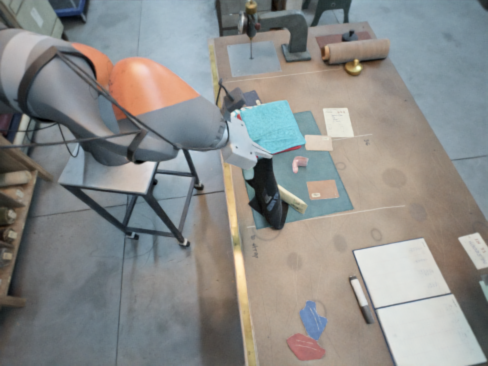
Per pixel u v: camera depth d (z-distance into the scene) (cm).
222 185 194.7
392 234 86.9
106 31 284.4
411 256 82.7
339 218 89.8
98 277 166.3
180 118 44.4
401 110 111.4
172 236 156.4
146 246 174.8
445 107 224.9
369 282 79.4
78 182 107.9
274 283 80.6
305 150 102.9
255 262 83.7
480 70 244.7
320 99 115.3
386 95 115.5
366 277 80.1
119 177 108.6
